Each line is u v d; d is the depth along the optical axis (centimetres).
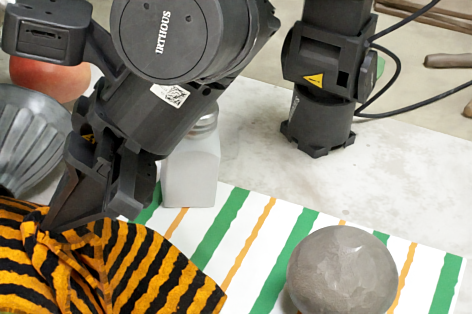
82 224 62.7
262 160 92.6
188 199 85.0
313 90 91.9
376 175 92.6
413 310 78.6
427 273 82.3
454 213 89.3
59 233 64.0
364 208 88.5
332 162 93.5
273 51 109.0
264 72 105.3
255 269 80.4
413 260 83.4
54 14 55.9
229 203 86.8
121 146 58.2
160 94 56.7
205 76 52.3
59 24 54.9
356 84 88.8
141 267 75.0
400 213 88.4
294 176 91.2
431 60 108.8
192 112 57.9
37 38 55.4
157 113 57.3
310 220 86.1
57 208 62.0
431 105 103.5
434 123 100.8
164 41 49.7
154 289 75.4
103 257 70.3
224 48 49.7
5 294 60.2
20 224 65.0
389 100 103.4
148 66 50.2
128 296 73.9
